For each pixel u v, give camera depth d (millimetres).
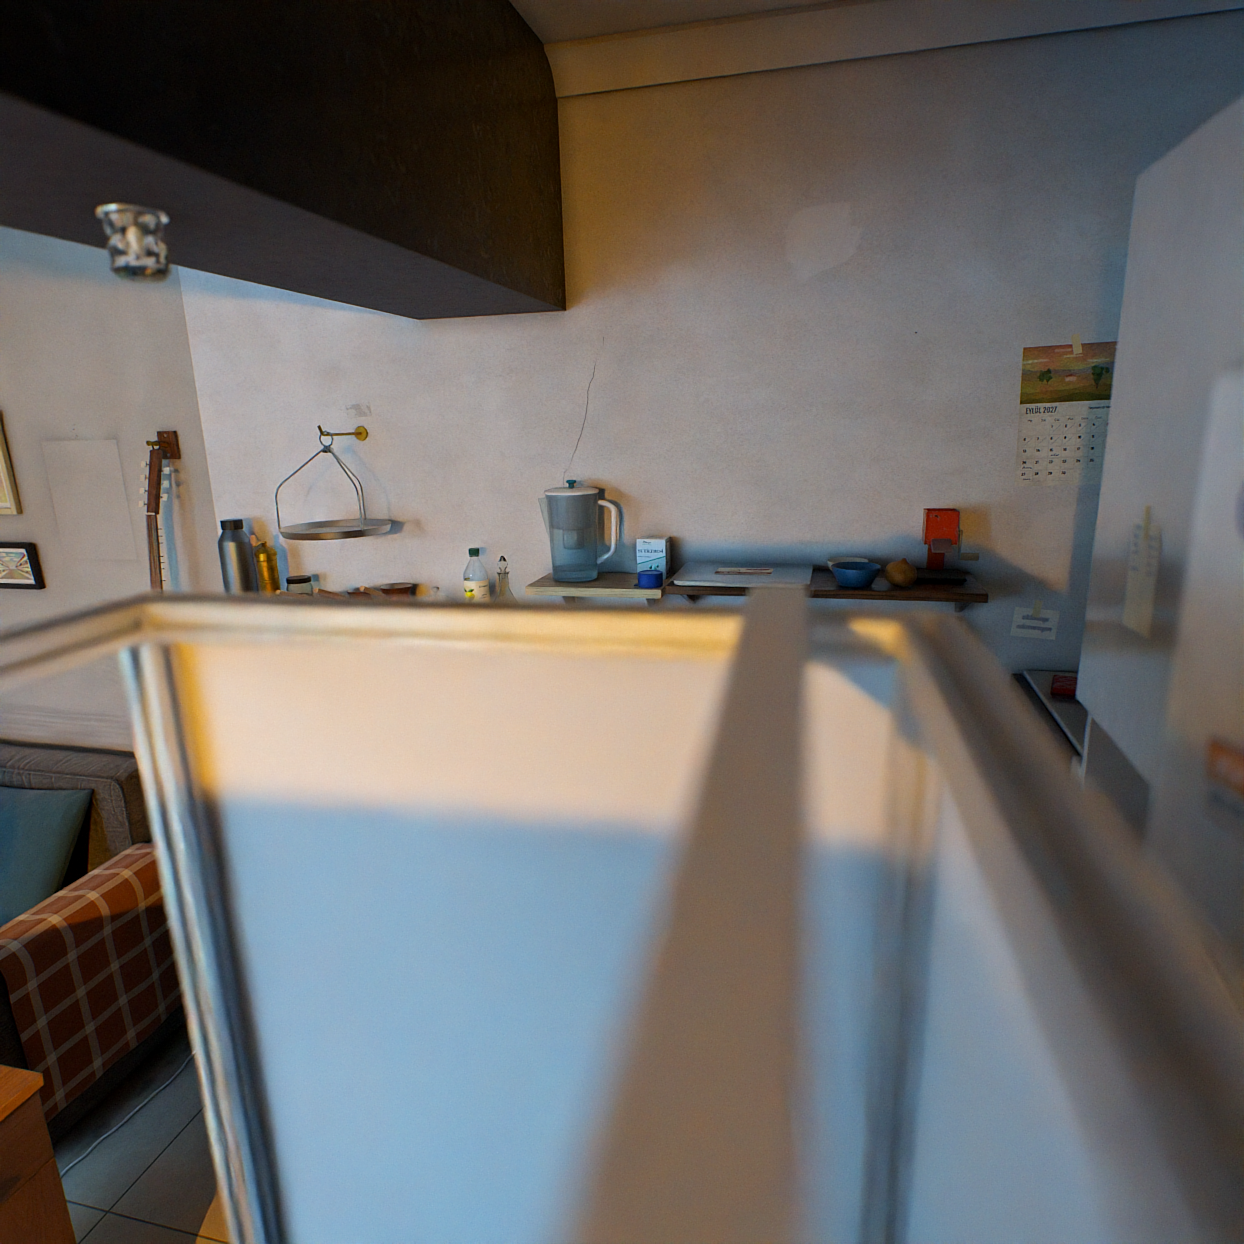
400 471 2194
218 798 670
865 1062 603
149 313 2265
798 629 415
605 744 583
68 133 727
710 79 1779
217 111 861
